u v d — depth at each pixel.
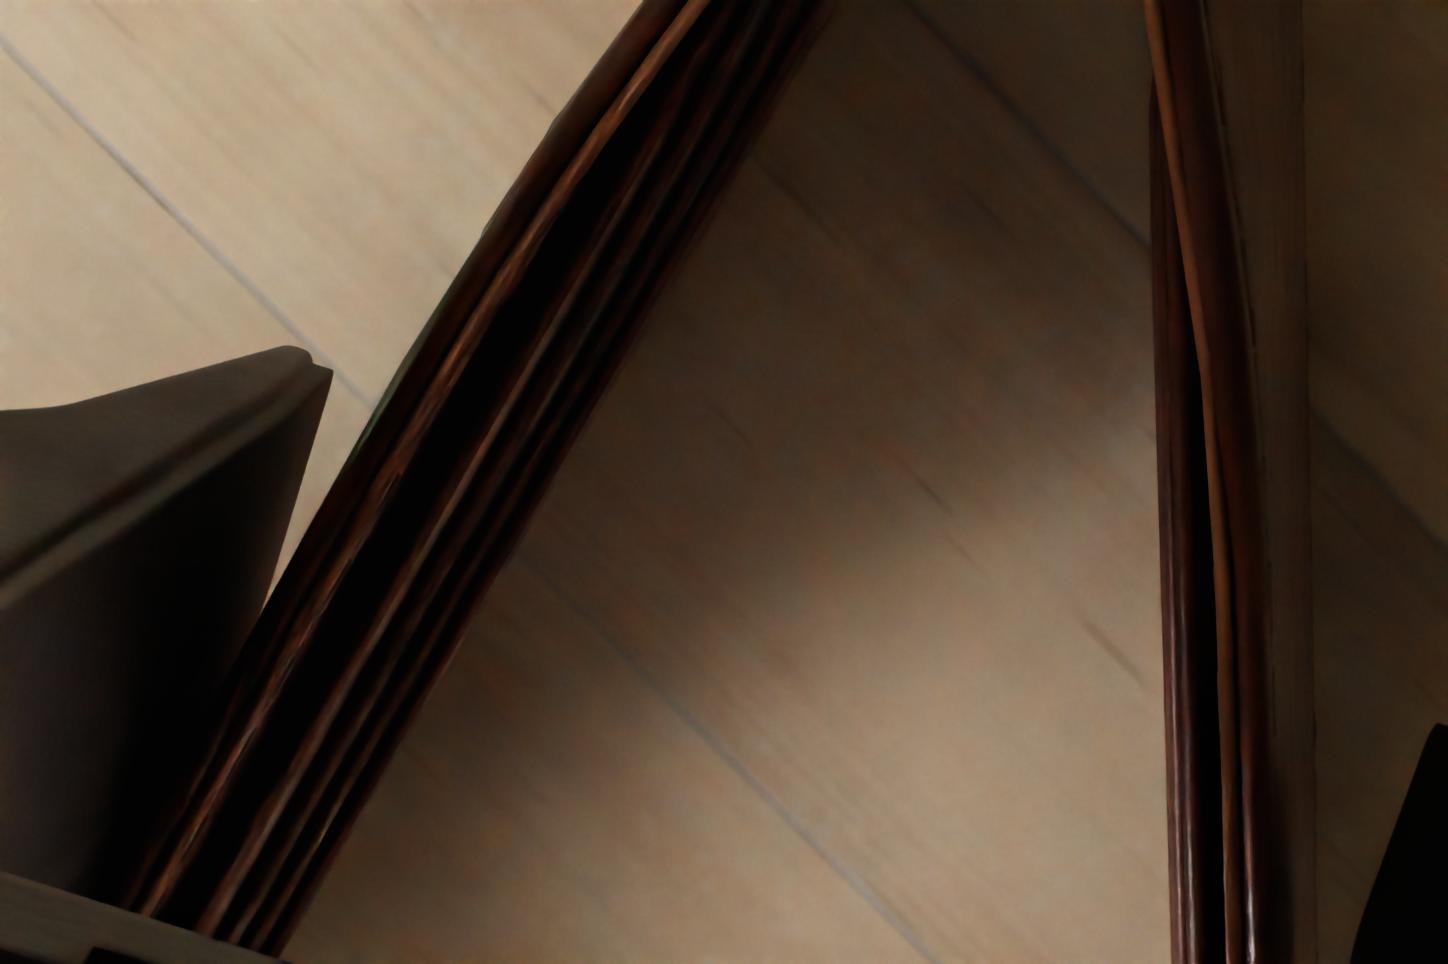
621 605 0.234
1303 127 0.215
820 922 0.238
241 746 0.141
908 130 0.222
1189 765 0.143
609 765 0.238
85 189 0.231
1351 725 0.228
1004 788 0.234
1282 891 0.144
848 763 0.235
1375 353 0.221
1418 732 0.228
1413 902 0.161
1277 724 0.140
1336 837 0.231
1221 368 0.130
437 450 0.156
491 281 0.134
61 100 0.230
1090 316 0.223
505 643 0.236
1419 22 0.215
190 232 0.231
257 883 0.163
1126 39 0.218
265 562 0.163
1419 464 0.223
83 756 0.133
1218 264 0.129
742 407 0.229
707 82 0.149
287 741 0.173
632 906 0.240
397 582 0.146
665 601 0.233
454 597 0.169
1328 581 0.226
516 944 0.243
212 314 0.233
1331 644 0.227
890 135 0.222
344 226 0.229
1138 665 0.230
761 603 0.232
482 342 0.141
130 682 0.137
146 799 0.149
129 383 0.235
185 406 0.146
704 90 0.149
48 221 0.232
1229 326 0.130
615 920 0.241
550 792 0.239
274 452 0.152
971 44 0.219
